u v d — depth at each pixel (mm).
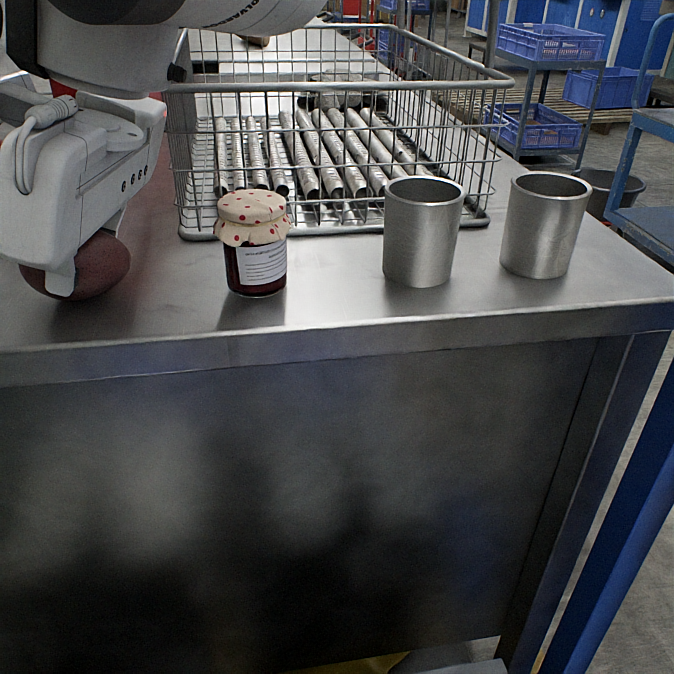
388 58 6229
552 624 1169
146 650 707
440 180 482
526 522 693
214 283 478
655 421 510
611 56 5962
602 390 544
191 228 571
